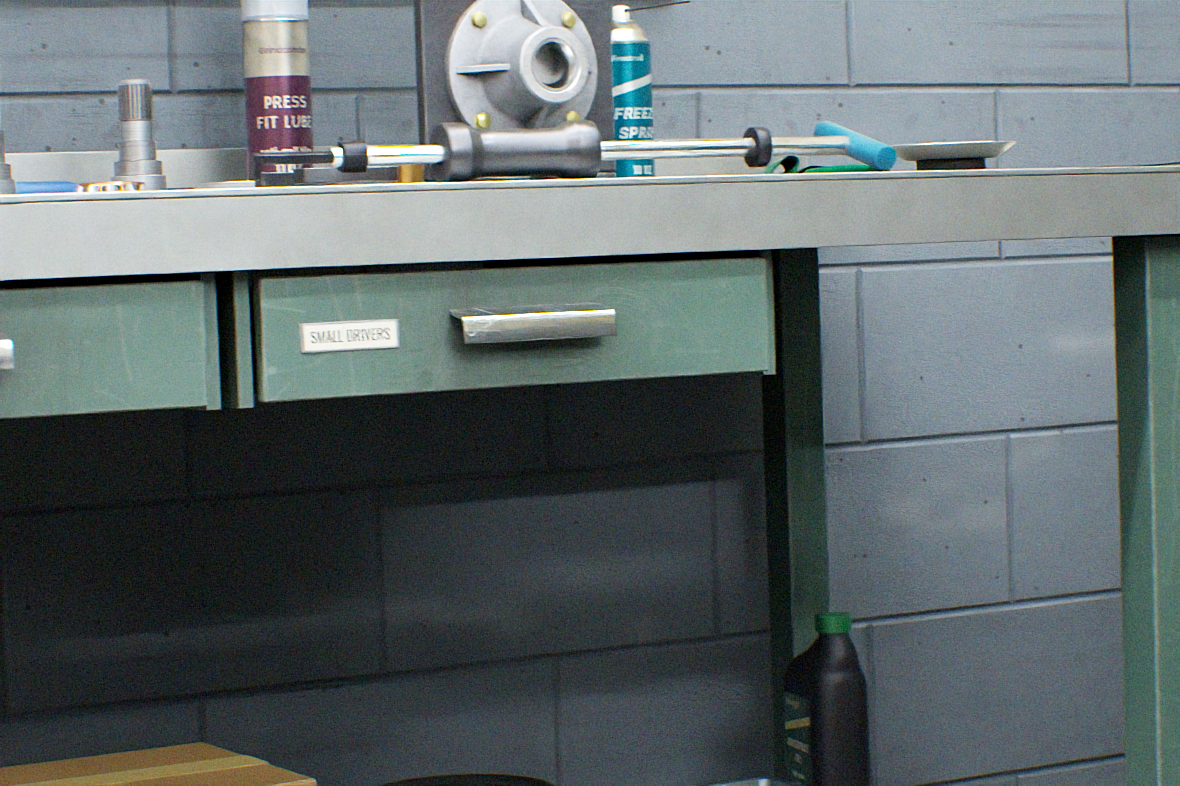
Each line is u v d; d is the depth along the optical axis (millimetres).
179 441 2840
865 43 3212
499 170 2223
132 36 2806
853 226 2296
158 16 2819
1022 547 3332
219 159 2819
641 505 3090
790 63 3166
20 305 1988
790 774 2963
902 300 3244
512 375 2171
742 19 3136
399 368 2127
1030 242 3327
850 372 3213
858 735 2900
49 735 2783
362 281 2111
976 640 3304
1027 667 3340
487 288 2159
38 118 2763
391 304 2122
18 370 1989
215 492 2859
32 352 1993
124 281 2223
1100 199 2414
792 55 3167
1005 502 3319
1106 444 3387
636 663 3092
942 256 3268
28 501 2768
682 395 3111
